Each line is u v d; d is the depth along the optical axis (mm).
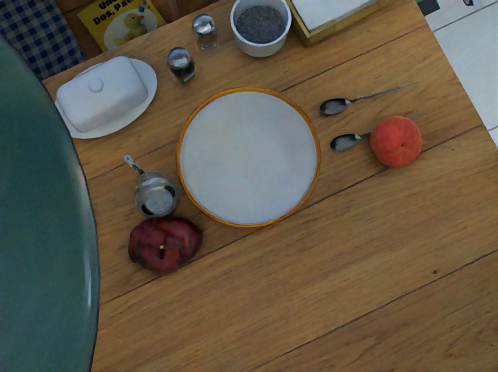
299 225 1115
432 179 1125
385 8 1178
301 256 1106
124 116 1140
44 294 267
